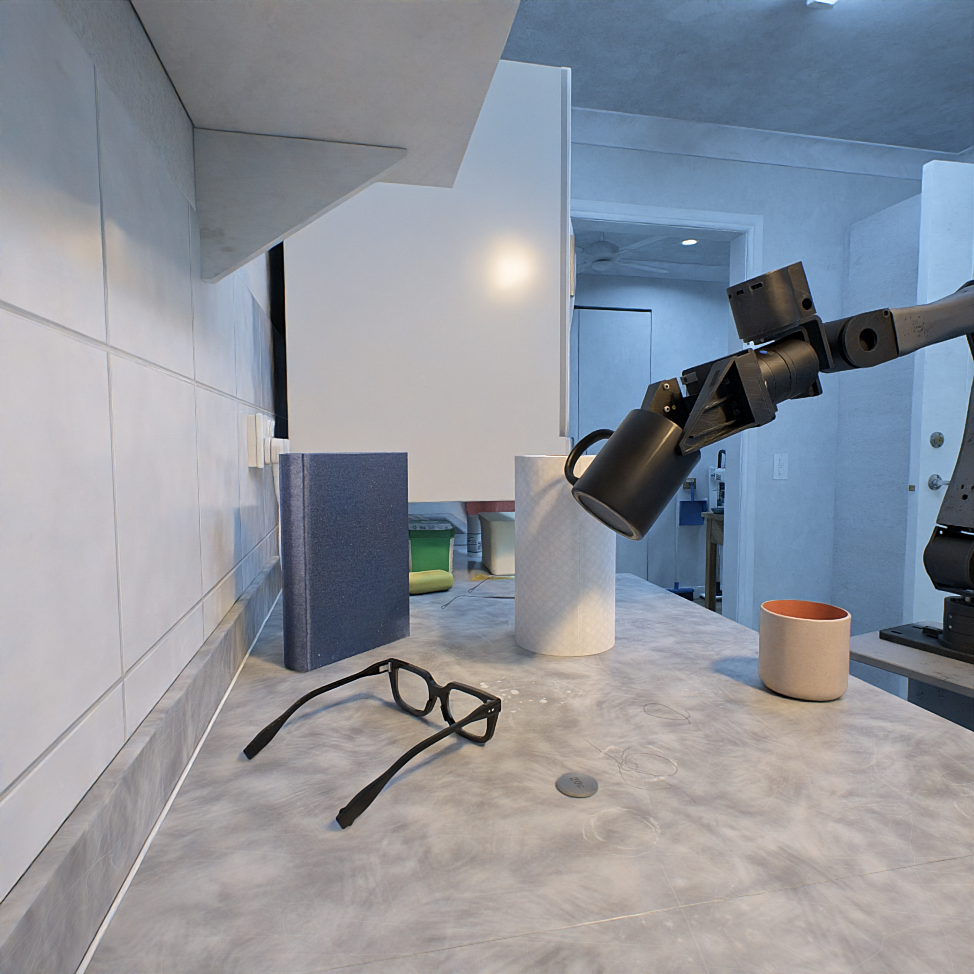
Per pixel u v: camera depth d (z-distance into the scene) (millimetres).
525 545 727
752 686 620
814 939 302
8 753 254
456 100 535
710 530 3142
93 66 350
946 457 2039
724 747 494
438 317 1101
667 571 4564
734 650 729
